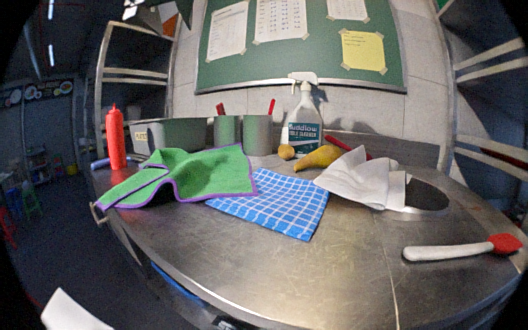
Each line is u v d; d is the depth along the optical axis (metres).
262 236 0.153
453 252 0.065
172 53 0.683
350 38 0.402
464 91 0.254
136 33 0.451
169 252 0.114
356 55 0.412
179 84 0.737
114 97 0.696
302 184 0.259
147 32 0.486
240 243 0.141
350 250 0.125
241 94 0.615
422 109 0.371
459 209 0.133
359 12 0.354
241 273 0.105
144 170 0.281
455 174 0.339
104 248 0.739
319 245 0.137
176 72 0.731
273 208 0.194
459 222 0.107
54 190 1.062
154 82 0.658
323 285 0.092
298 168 0.355
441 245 0.089
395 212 0.176
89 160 0.794
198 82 0.666
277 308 0.075
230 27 0.545
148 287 0.519
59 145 1.565
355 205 0.208
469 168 0.297
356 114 0.476
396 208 0.178
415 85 0.362
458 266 0.052
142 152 0.484
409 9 0.264
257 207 0.195
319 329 0.056
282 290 0.090
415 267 0.081
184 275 0.093
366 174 0.263
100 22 0.737
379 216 0.174
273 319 0.067
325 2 0.387
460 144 0.303
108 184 0.222
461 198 0.161
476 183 0.277
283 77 0.525
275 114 0.583
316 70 0.478
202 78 0.653
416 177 0.306
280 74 0.526
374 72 0.405
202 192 0.227
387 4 0.293
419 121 0.385
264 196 0.230
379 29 0.348
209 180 0.286
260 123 0.480
